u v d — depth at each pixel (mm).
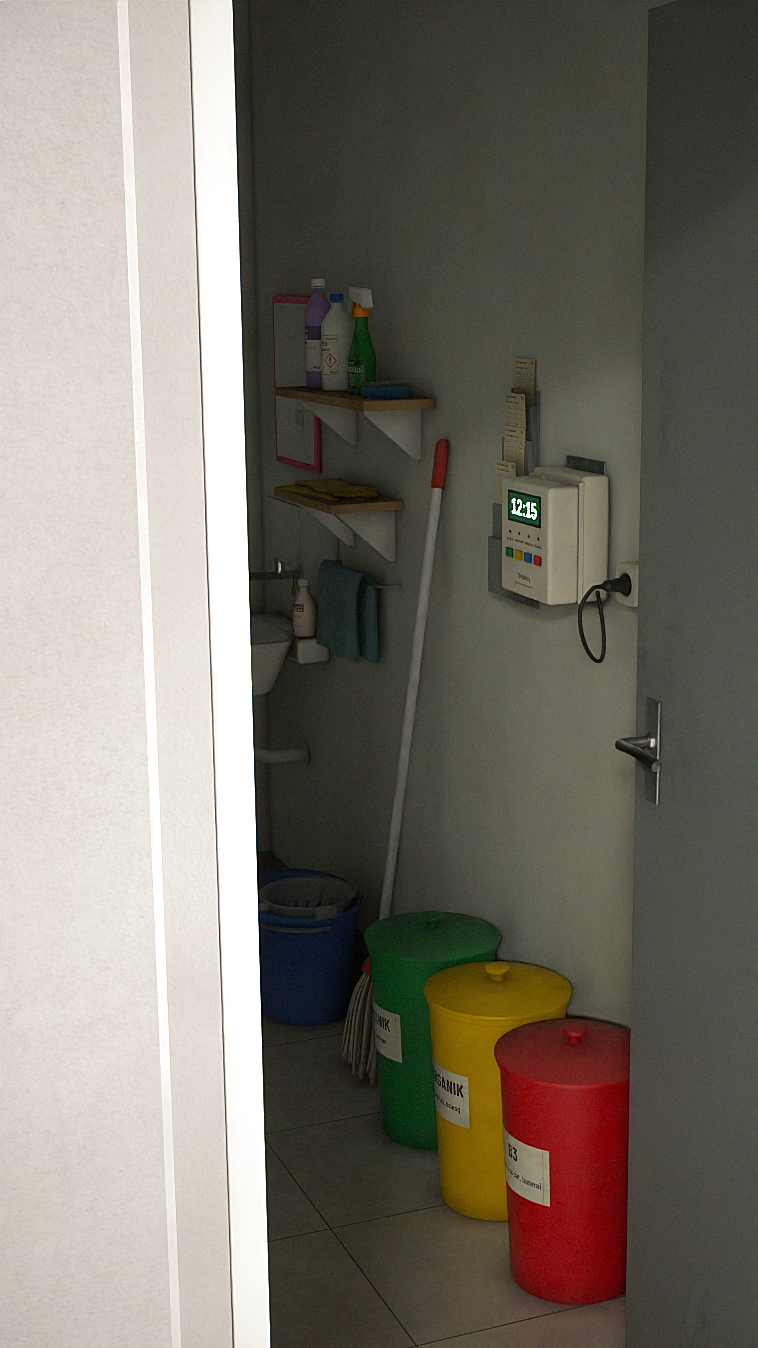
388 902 3889
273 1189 3448
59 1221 1140
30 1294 1143
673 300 2458
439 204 3676
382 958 3528
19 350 1028
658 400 2524
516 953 3656
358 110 4032
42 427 1041
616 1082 2944
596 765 3264
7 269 1017
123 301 1044
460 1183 3330
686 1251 2647
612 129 3009
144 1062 1141
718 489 2379
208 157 1247
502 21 3344
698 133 2357
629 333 3017
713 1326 2581
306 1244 3251
